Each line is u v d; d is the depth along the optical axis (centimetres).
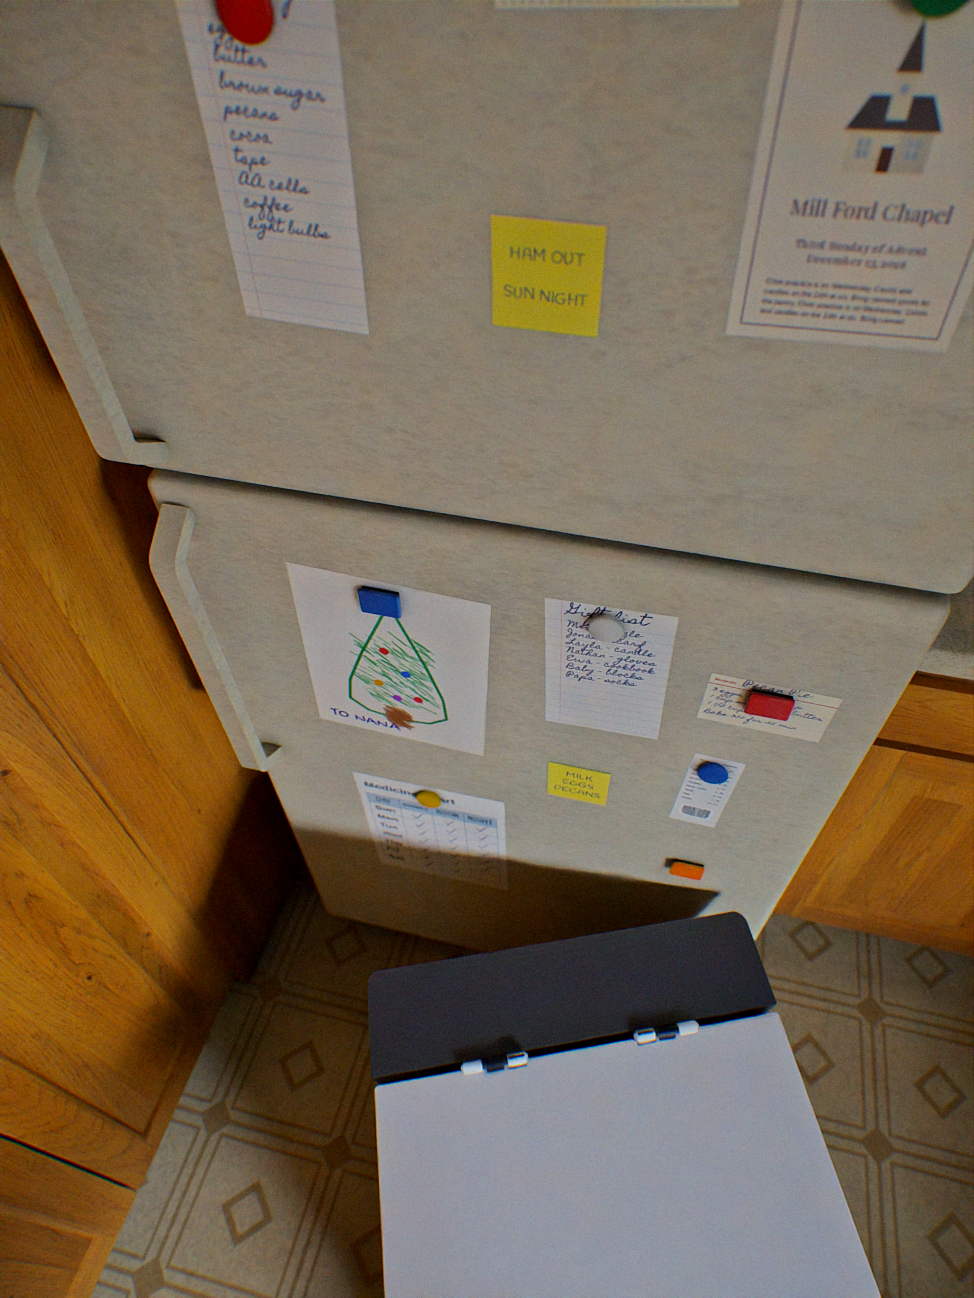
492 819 113.5
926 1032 153.8
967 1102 146.1
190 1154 140.9
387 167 52.1
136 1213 135.4
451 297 57.6
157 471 80.0
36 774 87.8
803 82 43.8
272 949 164.2
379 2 45.6
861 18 41.3
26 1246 101.7
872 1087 147.7
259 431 71.1
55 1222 106.4
